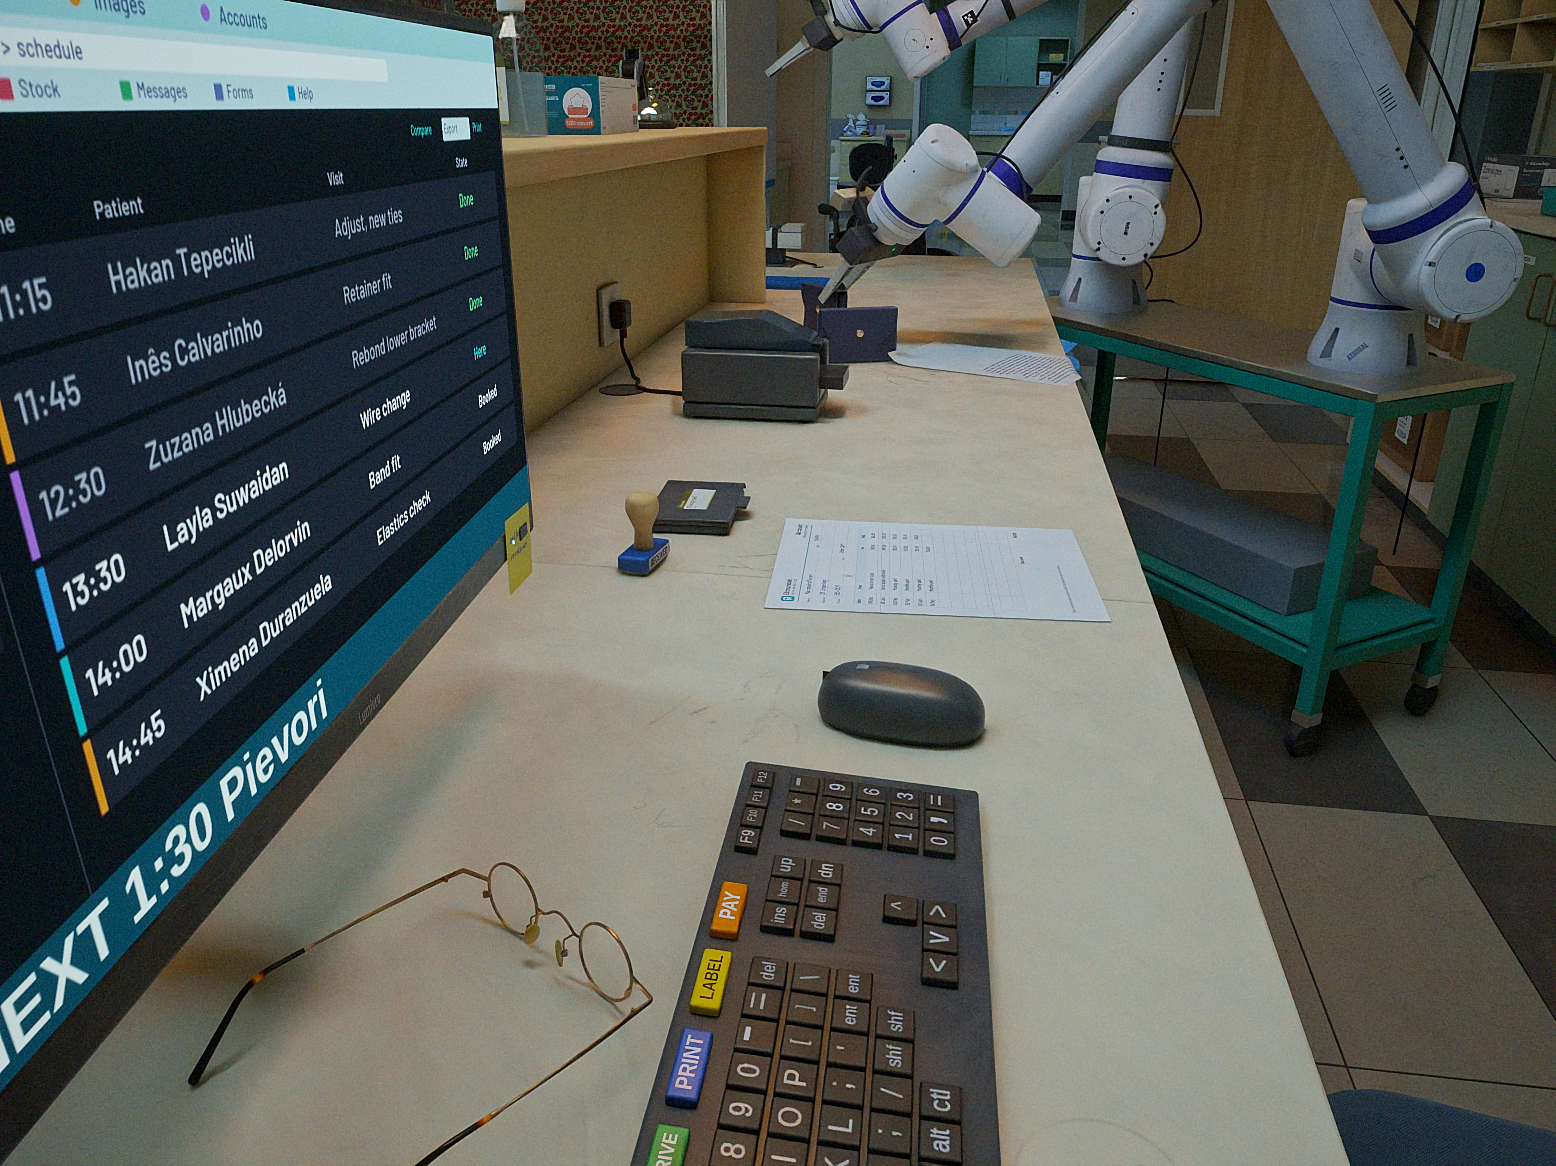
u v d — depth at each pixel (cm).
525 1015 50.1
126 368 34.7
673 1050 45.7
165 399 36.7
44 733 31.8
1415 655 248.9
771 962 50.2
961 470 125.8
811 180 516.6
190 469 38.3
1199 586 228.7
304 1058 47.7
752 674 80.5
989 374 170.6
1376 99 163.5
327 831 62.8
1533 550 246.4
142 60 34.7
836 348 176.8
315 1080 46.6
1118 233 229.4
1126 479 261.3
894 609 90.7
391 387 54.0
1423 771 205.0
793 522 109.3
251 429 42.0
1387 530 323.4
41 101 30.6
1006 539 105.5
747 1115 42.4
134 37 34.3
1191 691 233.5
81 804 33.4
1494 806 194.5
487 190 65.8
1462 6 423.9
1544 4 296.8
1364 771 205.0
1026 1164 43.0
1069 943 54.6
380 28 51.0
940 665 81.9
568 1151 43.5
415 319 56.4
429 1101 45.7
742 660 82.5
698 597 93.1
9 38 29.3
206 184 38.4
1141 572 98.4
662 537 106.0
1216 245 474.5
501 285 69.0
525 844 61.8
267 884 58.5
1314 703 204.6
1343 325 197.2
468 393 64.2
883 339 177.5
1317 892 173.1
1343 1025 147.7
